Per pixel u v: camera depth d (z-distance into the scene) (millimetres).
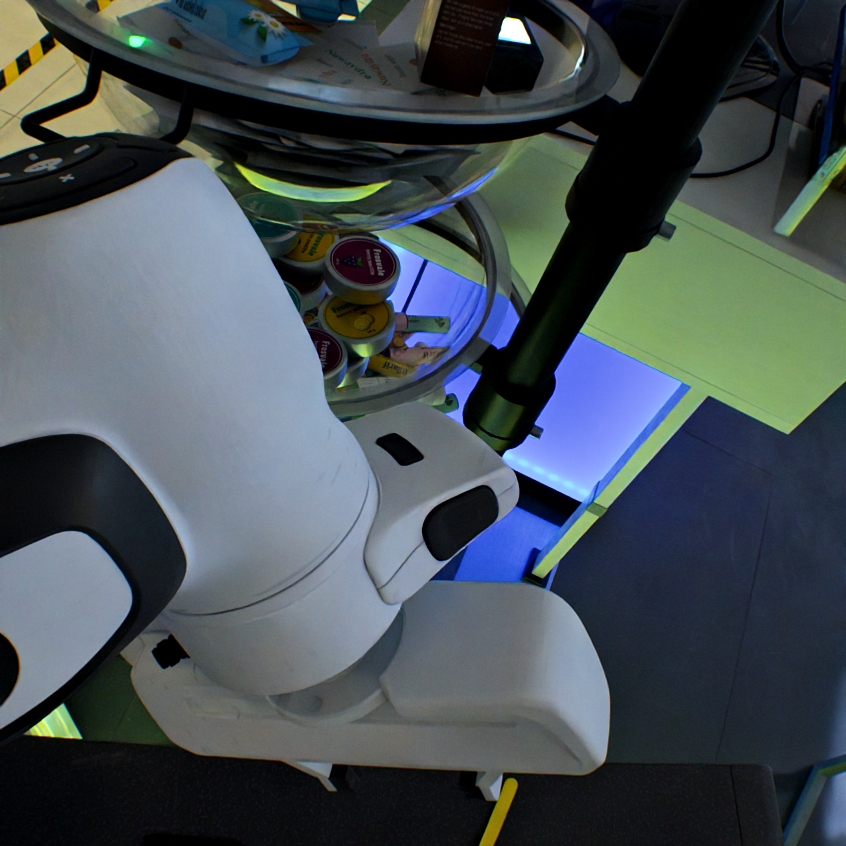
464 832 496
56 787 459
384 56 567
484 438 651
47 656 210
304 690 333
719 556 1840
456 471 307
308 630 274
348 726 350
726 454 1989
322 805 486
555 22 545
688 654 1704
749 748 1629
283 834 474
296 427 246
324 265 698
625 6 985
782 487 1977
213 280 216
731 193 862
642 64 930
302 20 543
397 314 913
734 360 963
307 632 274
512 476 313
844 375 917
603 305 978
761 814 539
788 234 850
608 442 1585
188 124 370
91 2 2320
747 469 1980
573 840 507
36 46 2182
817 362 919
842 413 2144
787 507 1950
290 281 738
